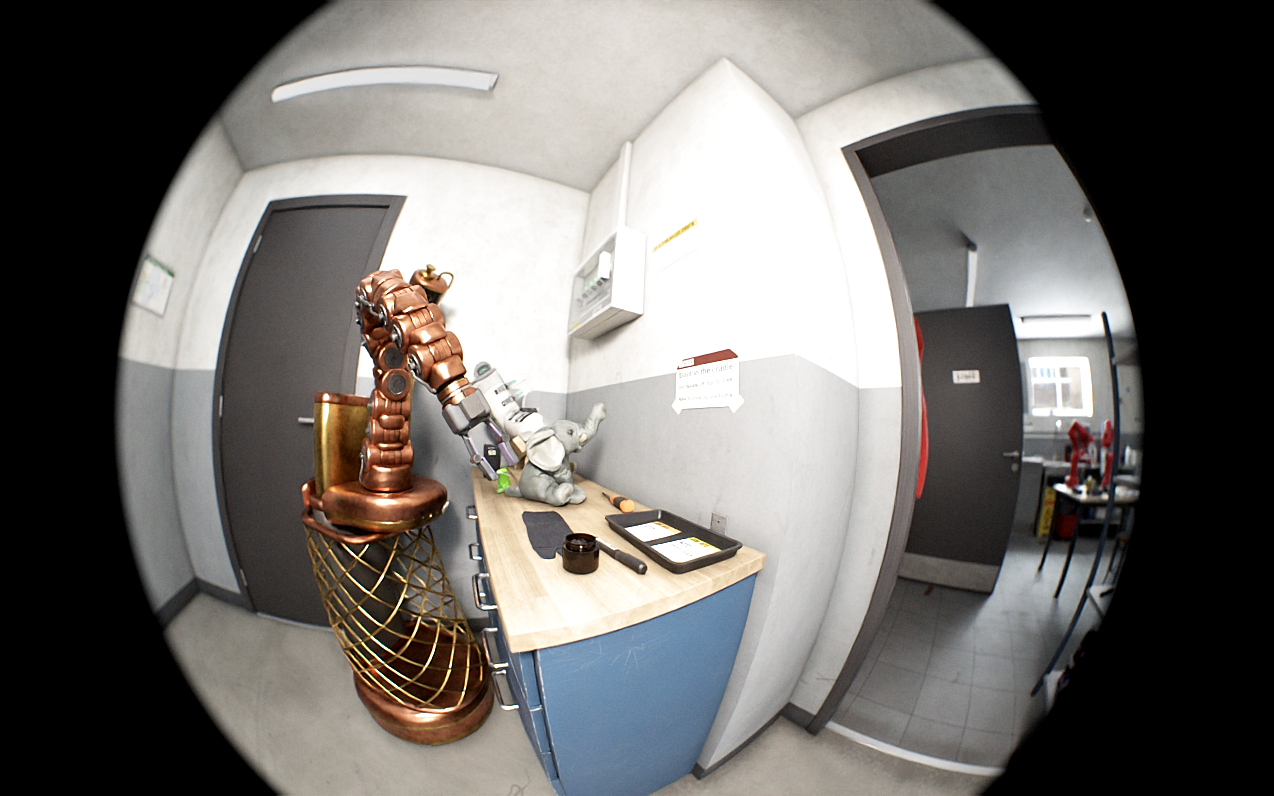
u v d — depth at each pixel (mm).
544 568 378
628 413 899
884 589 517
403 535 978
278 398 647
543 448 707
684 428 681
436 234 1016
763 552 467
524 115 799
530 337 1297
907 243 1203
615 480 945
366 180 746
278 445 647
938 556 1188
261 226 409
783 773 367
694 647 375
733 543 451
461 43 319
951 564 1074
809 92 522
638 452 840
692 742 408
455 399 417
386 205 840
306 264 661
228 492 422
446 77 444
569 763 250
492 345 1204
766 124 513
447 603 825
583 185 1347
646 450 807
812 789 256
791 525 449
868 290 628
